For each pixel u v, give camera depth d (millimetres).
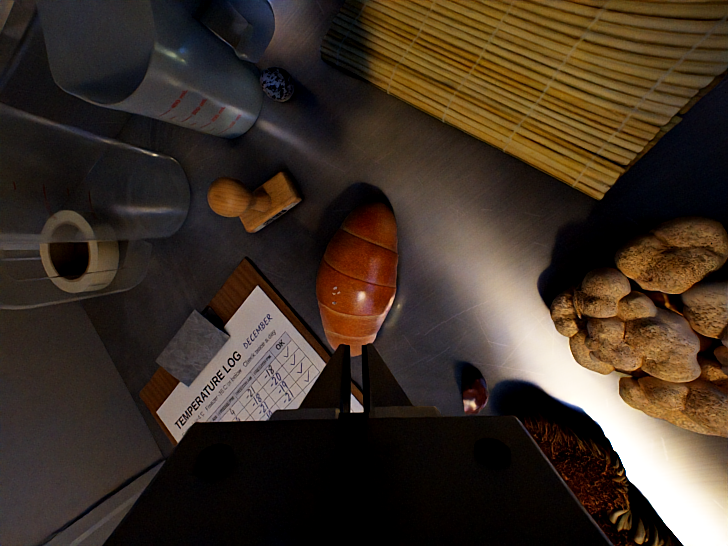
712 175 237
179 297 412
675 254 210
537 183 270
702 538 257
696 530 258
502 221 281
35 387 446
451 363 304
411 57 287
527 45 260
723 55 227
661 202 245
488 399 295
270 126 351
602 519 250
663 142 243
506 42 264
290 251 353
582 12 247
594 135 248
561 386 275
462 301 297
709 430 212
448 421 79
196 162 388
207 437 76
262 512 58
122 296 446
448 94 278
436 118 293
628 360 217
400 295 316
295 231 350
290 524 55
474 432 75
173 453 71
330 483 63
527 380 283
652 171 245
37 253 535
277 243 358
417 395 317
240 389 384
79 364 489
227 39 361
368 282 273
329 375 127
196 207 393
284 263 357
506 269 282
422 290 308
